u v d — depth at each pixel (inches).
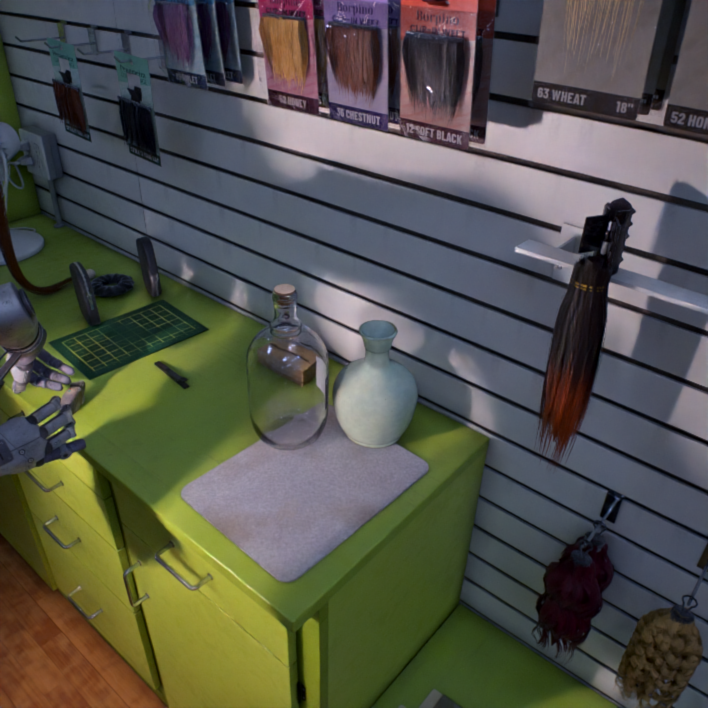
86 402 46.44
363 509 38.43
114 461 41.45
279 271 51.91
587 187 33.12
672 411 35.03
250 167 49.15
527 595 48.46
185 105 51.14
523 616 49.75
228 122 48.70
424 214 40.48
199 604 43.29
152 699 64.61
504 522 46.91
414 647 49.30
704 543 36.95
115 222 65.97
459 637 51.35
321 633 35.43
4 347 39.06
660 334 33.74
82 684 65.62
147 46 51.24
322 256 47.99
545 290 37.13
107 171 62.79
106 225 67.20
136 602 49.31
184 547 40.77
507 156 35.85
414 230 41.50
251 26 43.35
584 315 29.99
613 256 28.61
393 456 42.34
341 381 41.64
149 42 50.88
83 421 44.67
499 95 34.69
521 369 40.47
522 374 40.58
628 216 28.90
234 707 47.64
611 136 31.31
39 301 58.51
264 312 55.43
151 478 40.29
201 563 40.01
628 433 37.35
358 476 40.72
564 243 33.73
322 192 45.36
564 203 34.27
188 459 41.81
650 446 36.75
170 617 48.60
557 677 48.64
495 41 33.09
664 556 39.11
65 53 53.79
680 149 29.54
